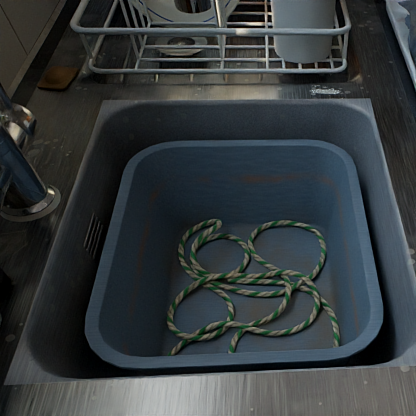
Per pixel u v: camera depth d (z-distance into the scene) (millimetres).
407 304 369
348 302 471
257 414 290
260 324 514
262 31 474
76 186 408
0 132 327
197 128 519
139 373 483
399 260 390
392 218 409
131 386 298
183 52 542
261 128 525
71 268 385
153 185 520
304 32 478
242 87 510
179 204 567
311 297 544
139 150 529
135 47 507
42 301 340
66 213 388
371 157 487
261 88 510
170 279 548
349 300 466
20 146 361
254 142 513
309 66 561
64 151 434
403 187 421
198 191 558
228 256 577
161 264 527
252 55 572
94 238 426
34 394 292
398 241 392
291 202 582
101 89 498
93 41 558
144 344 455
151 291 488
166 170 523
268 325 519
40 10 563
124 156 515
